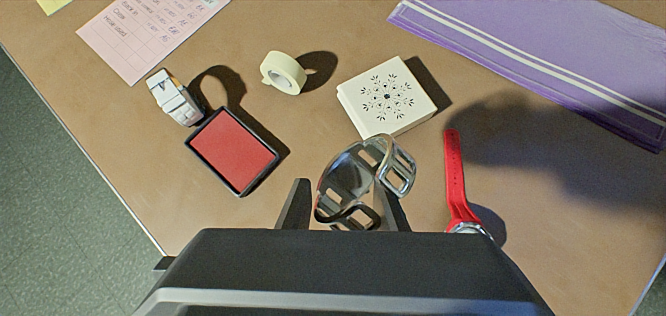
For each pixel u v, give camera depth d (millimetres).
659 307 861
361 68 328
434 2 347
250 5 367
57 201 1083
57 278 996
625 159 279
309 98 321
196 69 342
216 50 349
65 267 1006
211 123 307
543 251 258
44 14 384
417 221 273
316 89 324
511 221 268
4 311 974
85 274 994
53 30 374
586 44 317
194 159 307
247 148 296
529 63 313
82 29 370
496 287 58
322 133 307
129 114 329
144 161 310
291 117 315
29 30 377
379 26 344
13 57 365
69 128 328
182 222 287
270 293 58
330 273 63
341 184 158
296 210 107
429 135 299
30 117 1204
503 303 54
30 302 977
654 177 272
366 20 348
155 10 372
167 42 355
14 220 1070
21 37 374
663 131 281
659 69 302
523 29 328
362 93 283
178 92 265
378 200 122
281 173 296
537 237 262
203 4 370
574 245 258
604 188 272
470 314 54
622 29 320
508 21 332
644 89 296
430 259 65
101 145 319
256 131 312
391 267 64
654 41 313
